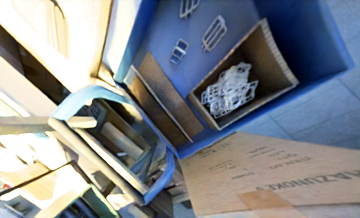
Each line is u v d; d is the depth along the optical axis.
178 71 0.231
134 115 1.039
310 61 0.165
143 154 0.983
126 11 0.510
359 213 0.161
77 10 0.253
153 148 0.927
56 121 0.157
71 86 0.359
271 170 0.244
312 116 0.665
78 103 0.164
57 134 0.429
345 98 0.611
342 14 0.521
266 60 0.170
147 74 0.252
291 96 0.176
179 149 0.325
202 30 0.196
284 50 0.176
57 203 0.297
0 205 1.755
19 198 1.919
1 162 0.974
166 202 1.095
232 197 0.257
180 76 0.234
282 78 0.171
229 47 0.195
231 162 0.334
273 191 0.216
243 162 0.305
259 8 0.170
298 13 0.148
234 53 0.193
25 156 0.538
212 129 0.264
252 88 0.194
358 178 0.173
